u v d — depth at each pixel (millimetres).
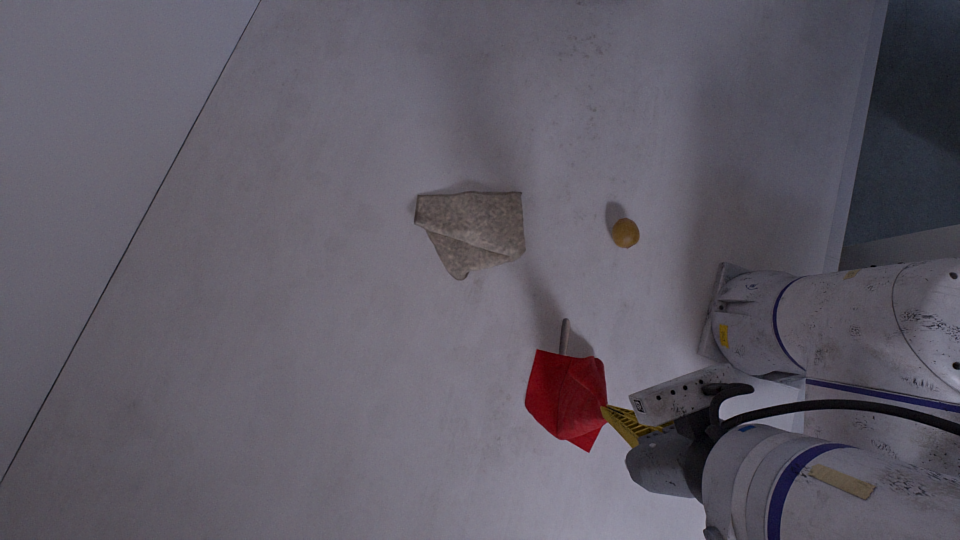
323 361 623
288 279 645
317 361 622
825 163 699
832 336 432
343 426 605
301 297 640
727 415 618
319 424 605
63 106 496
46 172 503
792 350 498
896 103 1506
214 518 579
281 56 720
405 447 601
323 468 594
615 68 726
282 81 710
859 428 389
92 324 627
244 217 663
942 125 1493
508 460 600
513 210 644
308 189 674
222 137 689
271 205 668
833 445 197
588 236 667
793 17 753
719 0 757
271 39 726
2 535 571
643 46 736
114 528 575
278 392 613
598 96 715
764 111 715
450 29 736
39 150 488
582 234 667
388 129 697
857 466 175
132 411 604
